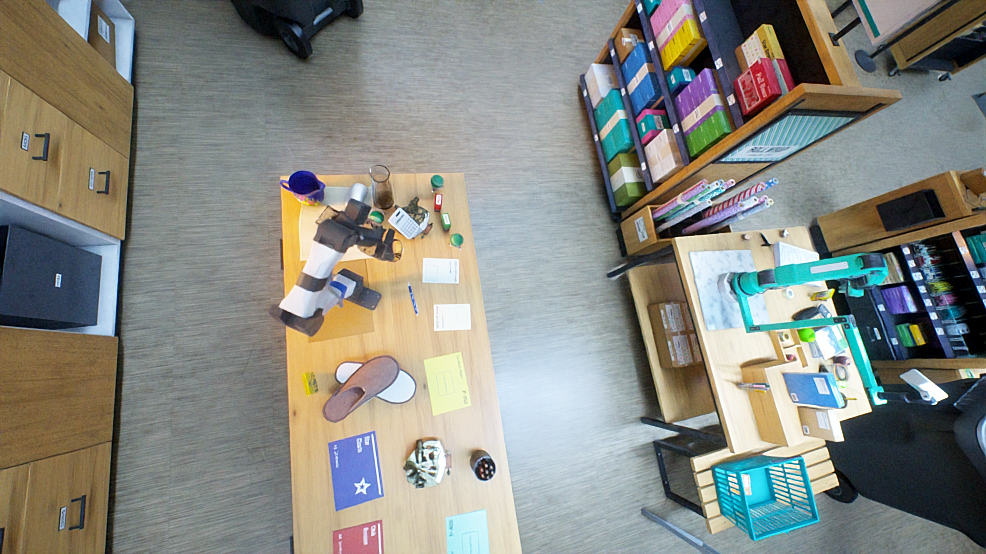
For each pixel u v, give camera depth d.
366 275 1.269
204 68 2.194
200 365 1.821
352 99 2.394
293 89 2.306
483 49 2.778
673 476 2.319
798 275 1.527
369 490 1.111
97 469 1.508
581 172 2.728
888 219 2.584
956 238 2.371
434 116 2.522
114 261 1.746
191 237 1.952
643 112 2.249
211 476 1.724
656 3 2.087
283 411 1.863
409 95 2.512
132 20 2.052
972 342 2.460
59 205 1.467
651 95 2.173
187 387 1.785
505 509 1.198
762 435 1.683
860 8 1.405
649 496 2.246
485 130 2.601
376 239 0.974
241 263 1.983
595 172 2.762
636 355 2.465
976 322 2.491
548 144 2.714
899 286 2.813
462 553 1.132
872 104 1.563
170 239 1.924
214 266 1.946
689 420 2.446
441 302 1.314
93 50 1.727
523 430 2.149
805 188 3.341
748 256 1.938
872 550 2.563
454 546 1.132
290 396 1.121
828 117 1.585
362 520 1.089
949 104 4.408
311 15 2.196
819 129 1.685
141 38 2.143
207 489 1.708
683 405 2.194
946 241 2.587
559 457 2.164
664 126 2.240
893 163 3.799
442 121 2.528
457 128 2.546
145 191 1.950
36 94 1.425
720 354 1.749
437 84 2.593
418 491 1.146
